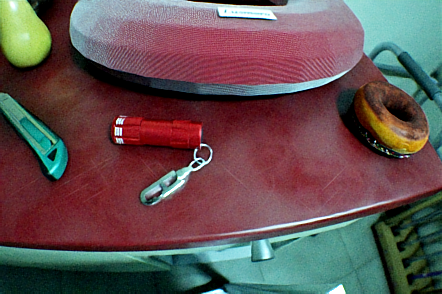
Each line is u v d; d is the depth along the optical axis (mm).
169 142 153
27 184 133
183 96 196
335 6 206
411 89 869
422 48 655
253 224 139
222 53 146
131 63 153
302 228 150
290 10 175
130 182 146
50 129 149
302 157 172
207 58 145
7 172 135
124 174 149
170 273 830
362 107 178
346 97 222
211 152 161
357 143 186
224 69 151
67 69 209
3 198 123
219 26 146
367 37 618
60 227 121
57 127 165
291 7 185
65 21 280
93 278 767
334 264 898
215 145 170
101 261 376
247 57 148
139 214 135
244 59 148
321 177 163
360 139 190
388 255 862
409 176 172
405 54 440
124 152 159
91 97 187
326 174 165
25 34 166
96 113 177
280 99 206
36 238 114
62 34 255
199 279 830
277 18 160
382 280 851
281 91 180
